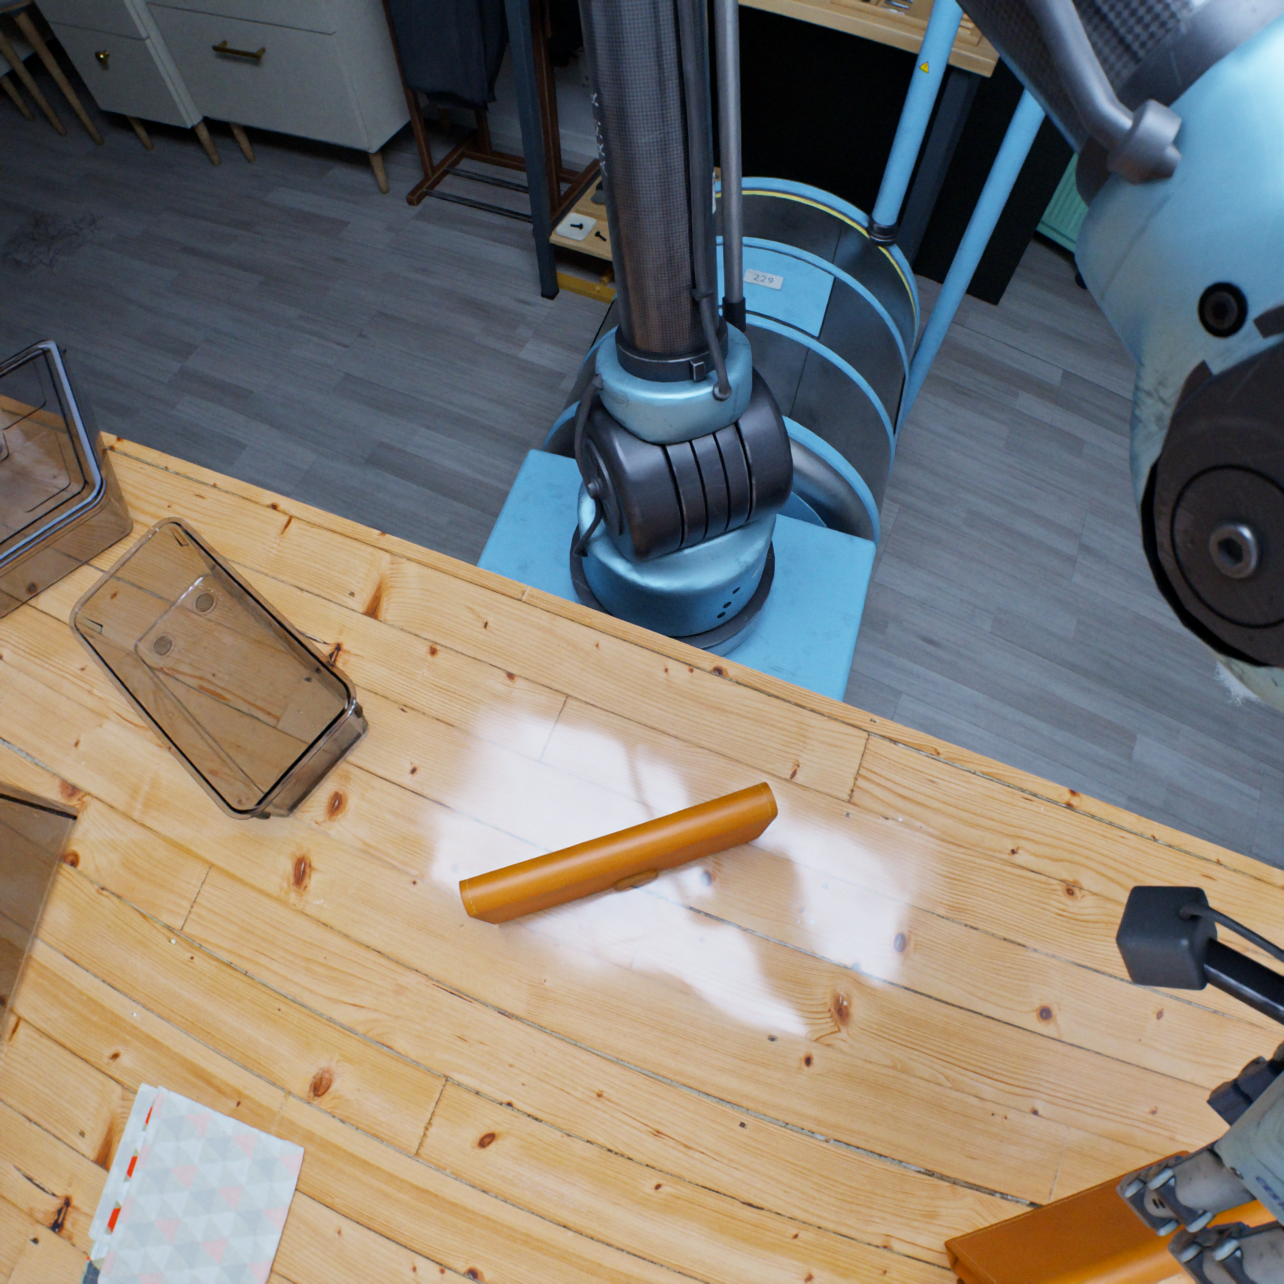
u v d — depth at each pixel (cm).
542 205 148.7
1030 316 175.6
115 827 53.1
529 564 80.0
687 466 53.5
